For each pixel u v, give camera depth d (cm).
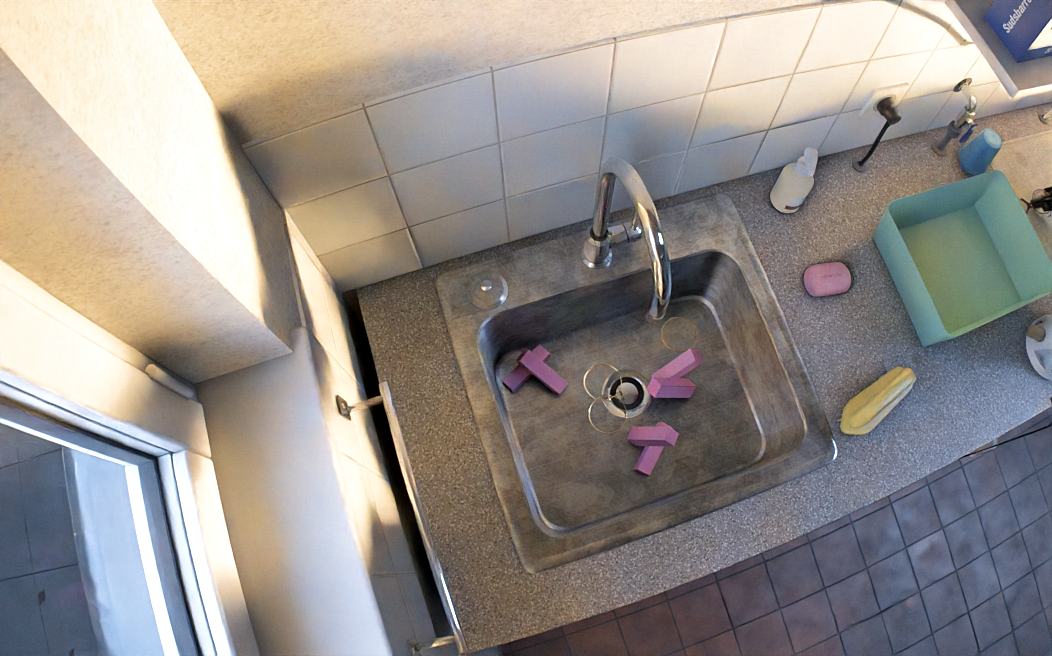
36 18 30.4
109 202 41.2
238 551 67.5
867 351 112.0
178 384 62.2
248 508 69.1
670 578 100.7
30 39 29.6
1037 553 180.7
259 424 72.2
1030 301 103.4
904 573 182.1
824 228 119.9
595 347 131.0
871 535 186.7
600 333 131.9
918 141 126.7
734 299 123.3
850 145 123.9
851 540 186.6
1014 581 178.2
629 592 100.1
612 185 95.1
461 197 101.1
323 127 76.5
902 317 113.9
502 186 101.9
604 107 90.8
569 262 118.1
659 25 78.3
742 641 178.2
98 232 43.5
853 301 115.1
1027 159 125.6
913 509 188.6
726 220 120.3
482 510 104.9
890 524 187.5
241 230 67.0
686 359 122.1
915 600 179.0
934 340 106.6
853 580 182.4
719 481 109.9
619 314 132.0
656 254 81.7
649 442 119.9
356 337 121.9
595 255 113.8
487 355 122.2
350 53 67.7
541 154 97.1
